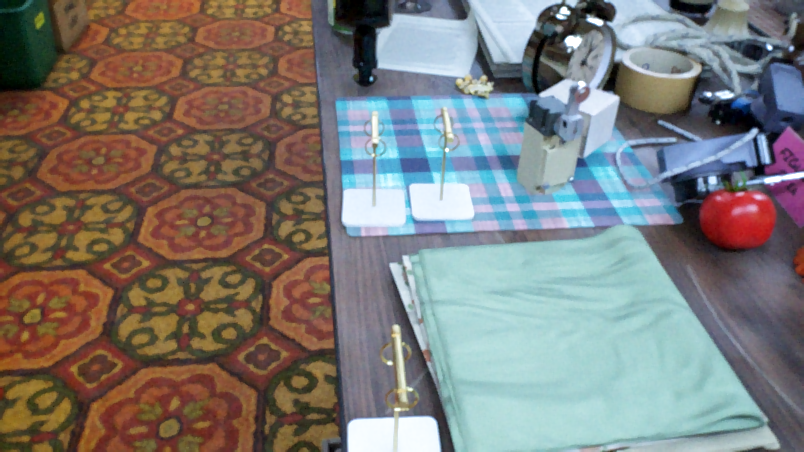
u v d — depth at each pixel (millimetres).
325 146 789
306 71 2745
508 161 772
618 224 682
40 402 1416
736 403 473
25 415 1389
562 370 508
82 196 2007
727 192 640
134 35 2986
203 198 2018
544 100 685
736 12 1053
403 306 581
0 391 1435
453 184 723
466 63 987
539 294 574
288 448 1347
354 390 507
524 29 1032
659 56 927
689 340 520
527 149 707
